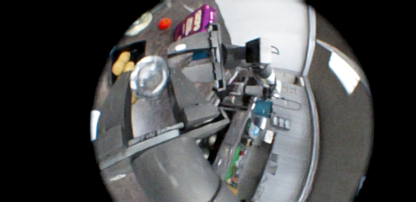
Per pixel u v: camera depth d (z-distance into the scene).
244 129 1.070
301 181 0.980
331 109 0.847
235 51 0.107
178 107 0.058
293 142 1.393
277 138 1.541
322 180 0.633
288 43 0.330
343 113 0.470
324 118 1.125
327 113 1.006
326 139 0.948
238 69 0.750
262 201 1.052
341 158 0.378
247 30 0.367
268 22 0.226
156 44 0.106
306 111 1.554
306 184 0.210
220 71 0.126
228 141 0.990
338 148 0.520
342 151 0.399
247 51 0.094
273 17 0.161
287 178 1.126
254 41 0.070
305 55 0.331
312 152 0.271
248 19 0.248
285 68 0.571
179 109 0.058
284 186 1.070
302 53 0.334
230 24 0.326
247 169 1.444
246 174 1.403
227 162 0.876
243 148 1.350
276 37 0.332
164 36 0.109
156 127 0.257
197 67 0.100
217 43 0.089
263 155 1.481
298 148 1.303
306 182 0.215
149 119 0.218
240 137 0.986
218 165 0.849
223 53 0.109
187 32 0.126
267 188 1.161
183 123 0.059
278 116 1.661
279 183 1.135
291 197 0.895
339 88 0.487
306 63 0.366
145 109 0.192
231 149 0.936
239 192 1.260
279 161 1.332
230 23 0.315
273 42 0.391
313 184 0.817
